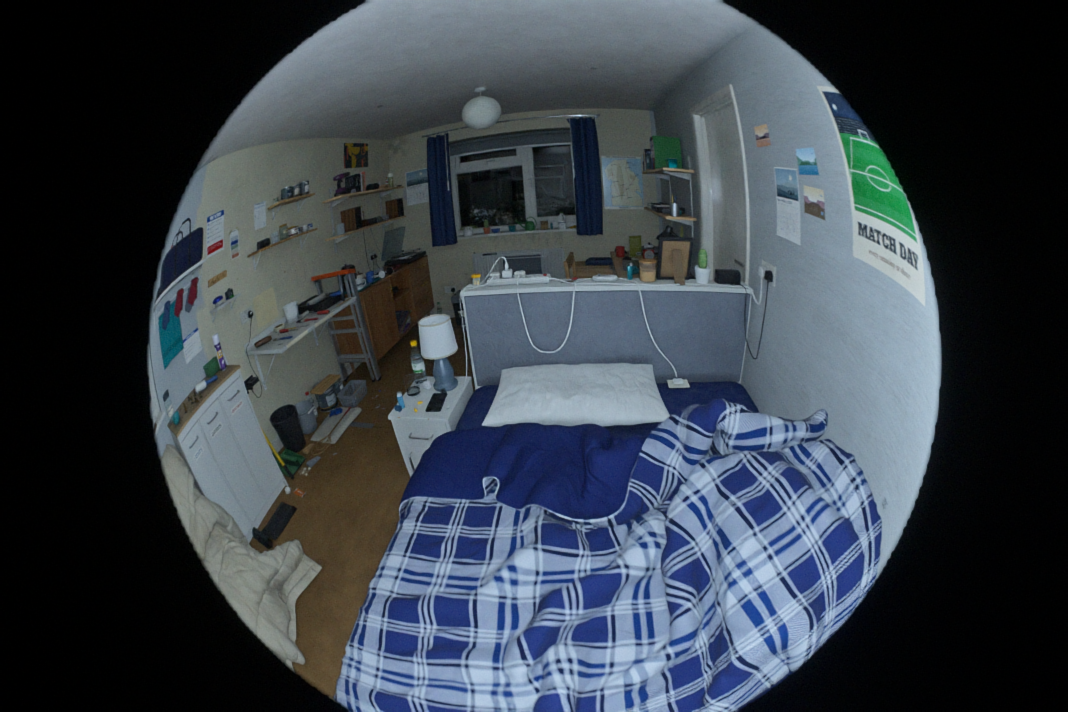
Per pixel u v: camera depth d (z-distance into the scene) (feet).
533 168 12.713
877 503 1.657
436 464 4.017
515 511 3.496
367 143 10.499
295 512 5.498
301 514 5.484
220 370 4.853
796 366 3.863
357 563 4.687
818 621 1.073
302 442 7.387
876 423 1.995
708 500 2.757
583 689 1.656
